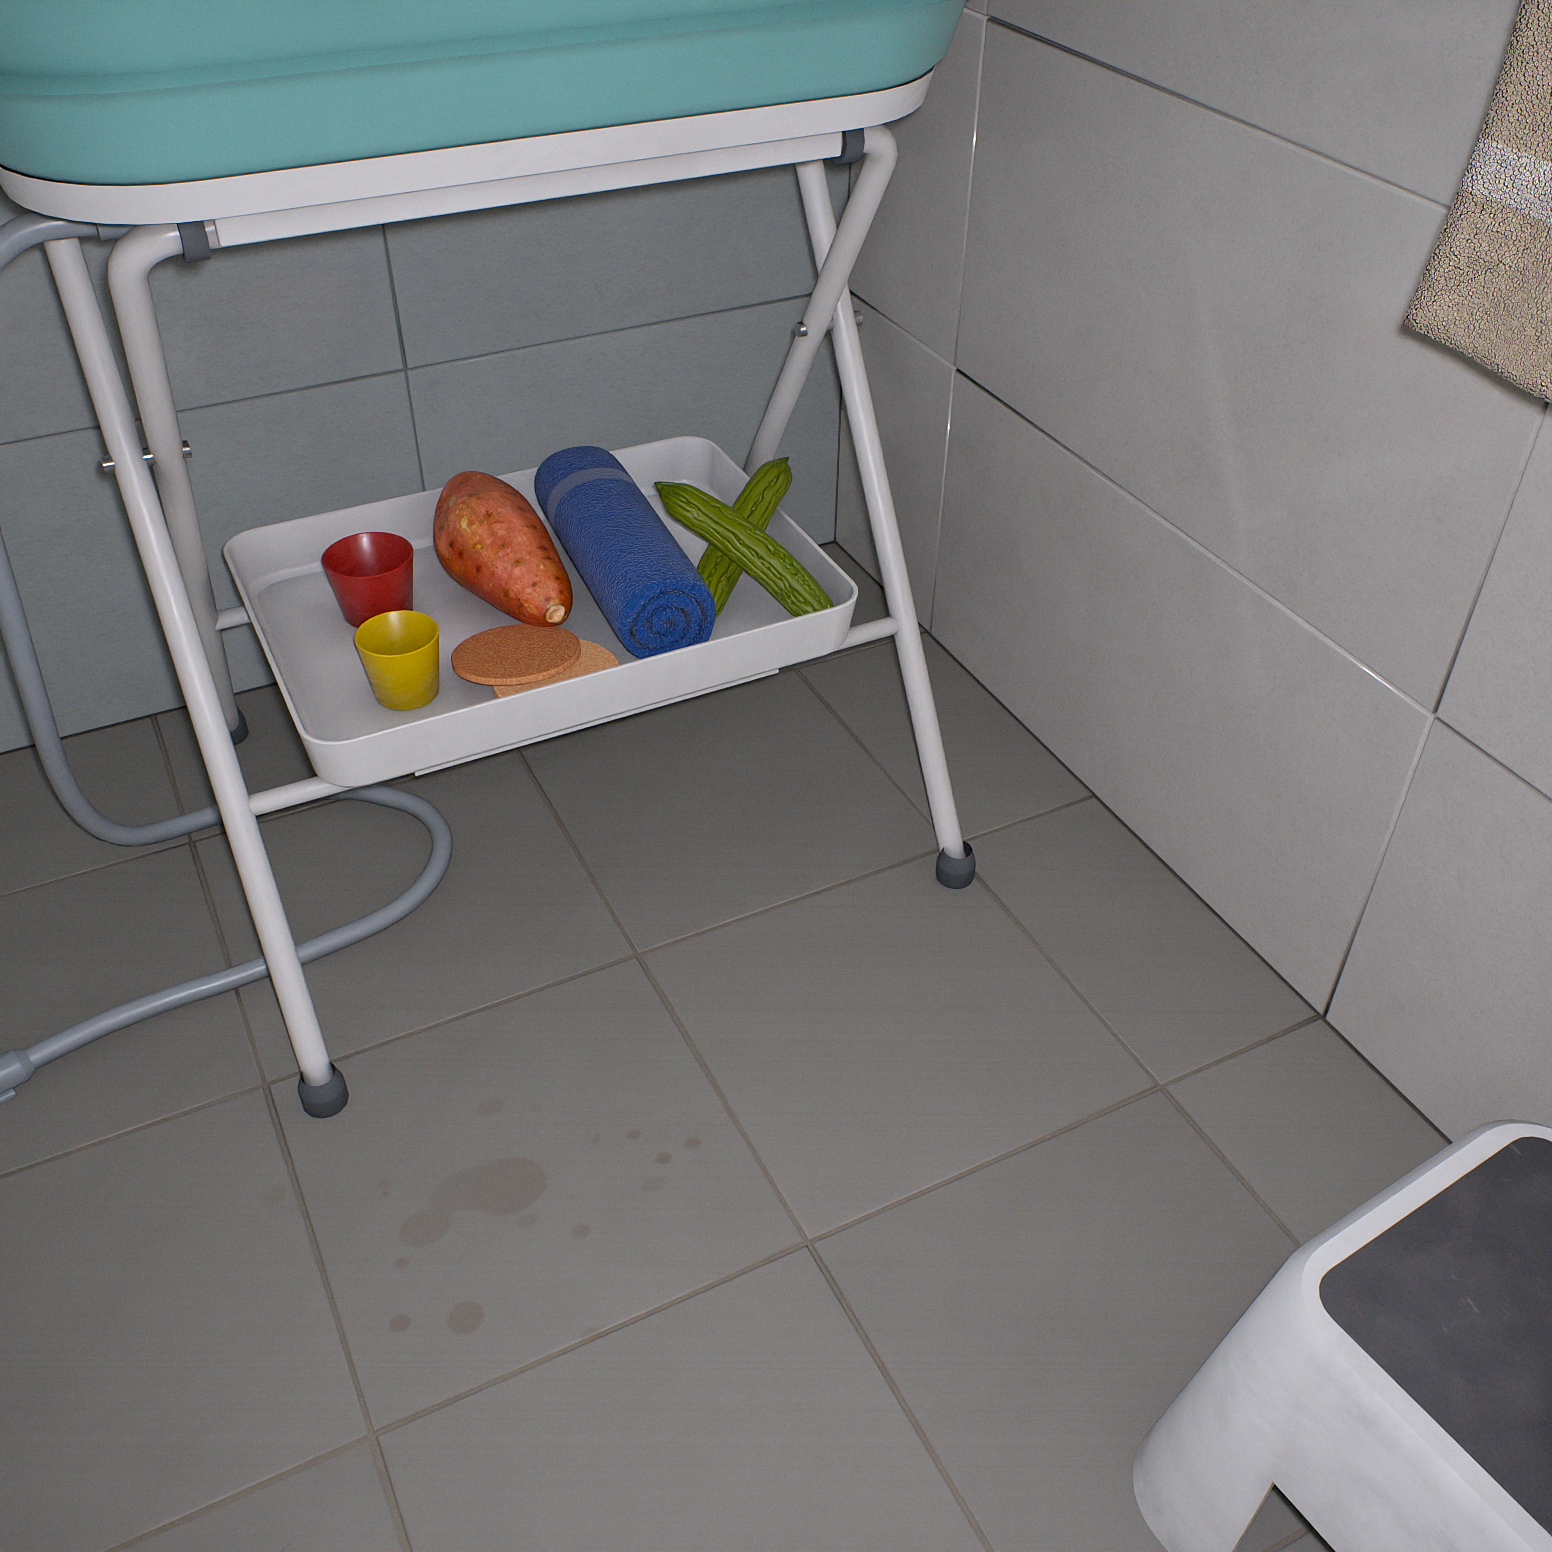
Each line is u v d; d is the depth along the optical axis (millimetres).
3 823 1351
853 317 1207
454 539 1218
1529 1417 711
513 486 1339
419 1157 1080
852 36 916
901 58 946
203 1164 1073
